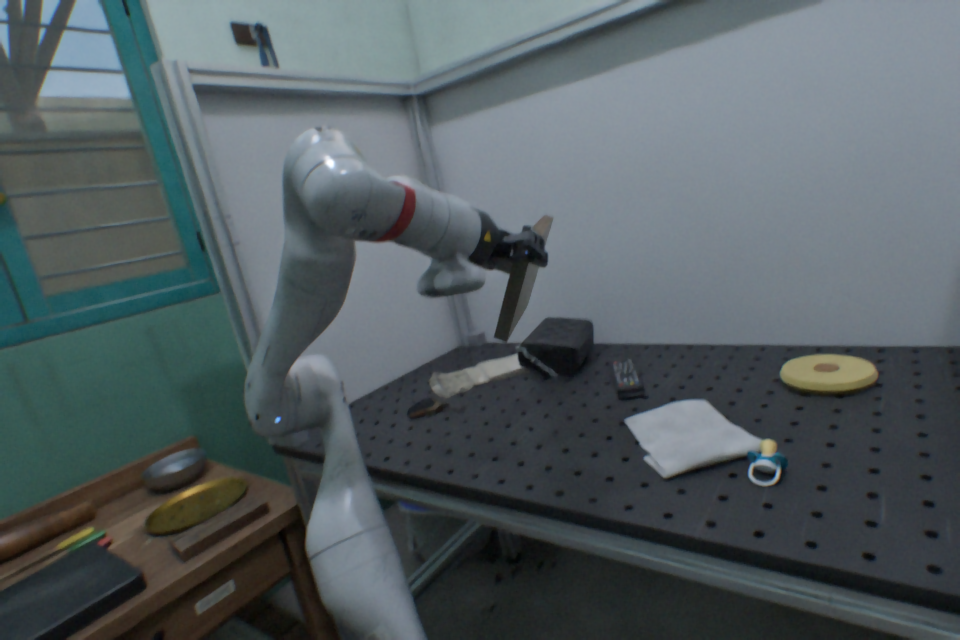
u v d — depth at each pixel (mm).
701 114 1061
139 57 1516
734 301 1130
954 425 708
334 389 664
